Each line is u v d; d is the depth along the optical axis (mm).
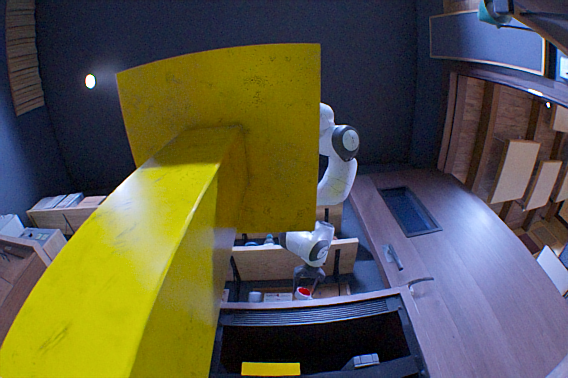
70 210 1396
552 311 424
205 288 155
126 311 78
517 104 2428
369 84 1850
